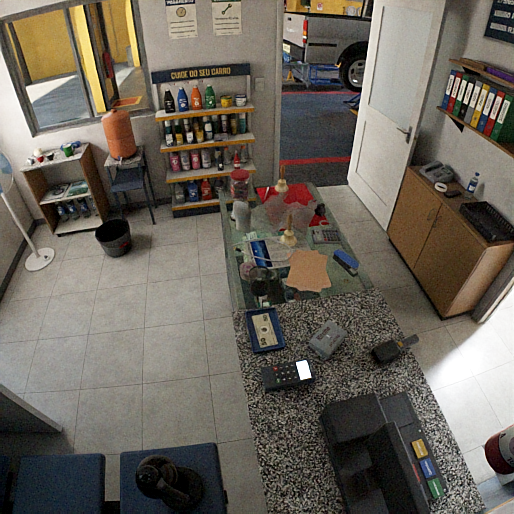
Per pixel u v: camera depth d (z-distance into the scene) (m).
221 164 2.906
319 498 0.748
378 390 0.978
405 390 0.972
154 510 1.046
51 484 1.069
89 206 3.148
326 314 1.207
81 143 2.664
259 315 1.199
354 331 1.149
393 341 1.063
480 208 1.960
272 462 0.825
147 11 2.025
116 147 2.491
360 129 3.093
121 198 3.183
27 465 1.111
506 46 1.477
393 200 2.780
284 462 0.824
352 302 1.247
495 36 1.519
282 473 0.801
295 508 0.730
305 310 1.222
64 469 1.124
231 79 2.554
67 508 1.009
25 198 2.886
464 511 0.680
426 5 1.731
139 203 3.273
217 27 2.228
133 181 2.729
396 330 1.147
